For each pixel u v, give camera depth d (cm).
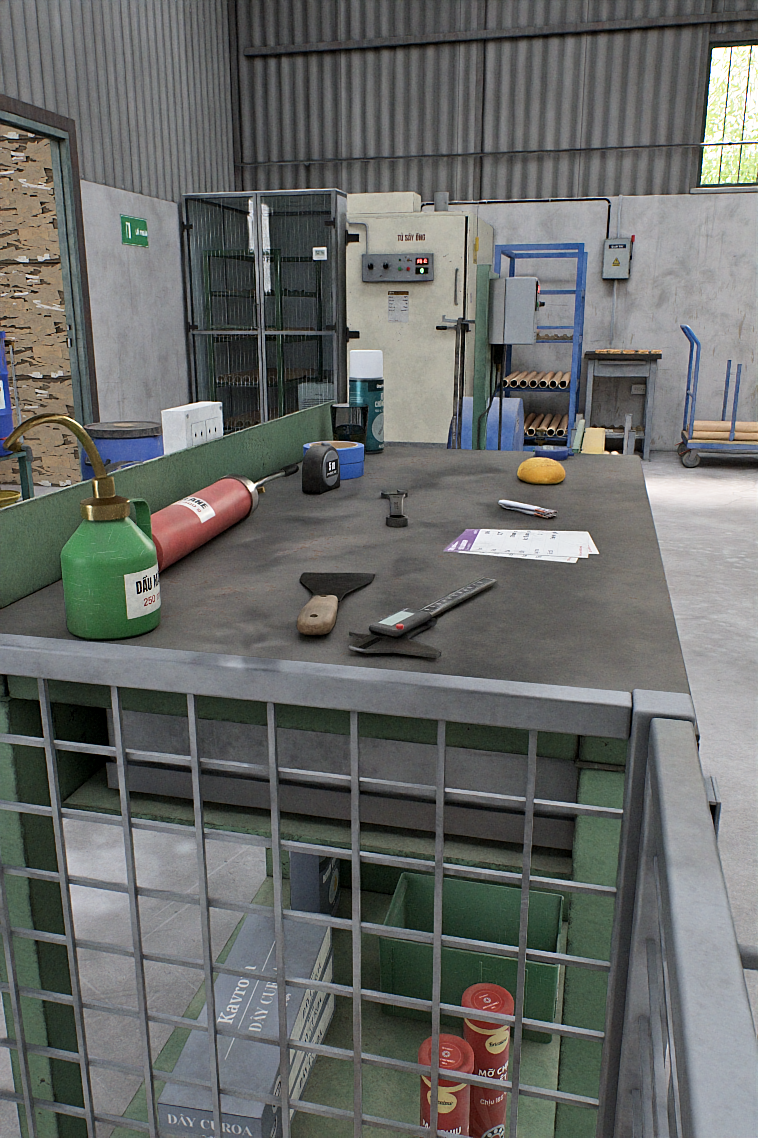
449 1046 87.6
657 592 87.0
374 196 619.6
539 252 725.4
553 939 129.8
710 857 32.8
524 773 71.6
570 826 71.2
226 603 84.0
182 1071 95.3
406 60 714.2
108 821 56.7
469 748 65.7
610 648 72.6
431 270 614.0
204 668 50.9
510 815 72.2
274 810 53.0
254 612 81.5
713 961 27.6
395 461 163.2
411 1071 56.1
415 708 48.4
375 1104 109.0
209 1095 92.4
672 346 720.0
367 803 75.1
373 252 624.5
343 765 75.4
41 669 53.6
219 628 77.4
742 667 292.3
